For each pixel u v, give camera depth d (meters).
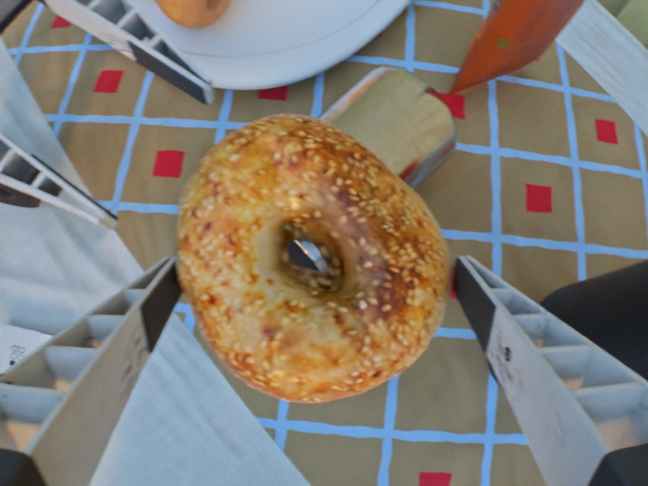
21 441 0.081
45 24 0.349
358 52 0.338
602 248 0.299
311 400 0.130
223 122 0.321
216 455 0.264
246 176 0.133
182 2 0.286
